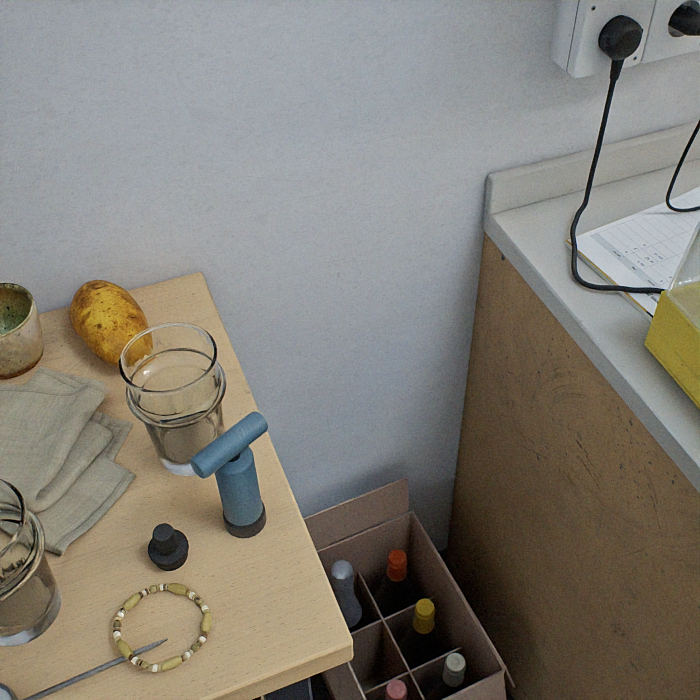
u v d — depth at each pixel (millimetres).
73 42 700
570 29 847
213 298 950
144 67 738
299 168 873
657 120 1025
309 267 973
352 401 1177
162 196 834
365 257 996
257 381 1073
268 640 616
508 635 1390
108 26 702
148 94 756
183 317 859
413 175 938
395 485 1290
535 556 1180
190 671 601
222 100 788
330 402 1160
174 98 768
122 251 860
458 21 826
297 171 875
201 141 809
